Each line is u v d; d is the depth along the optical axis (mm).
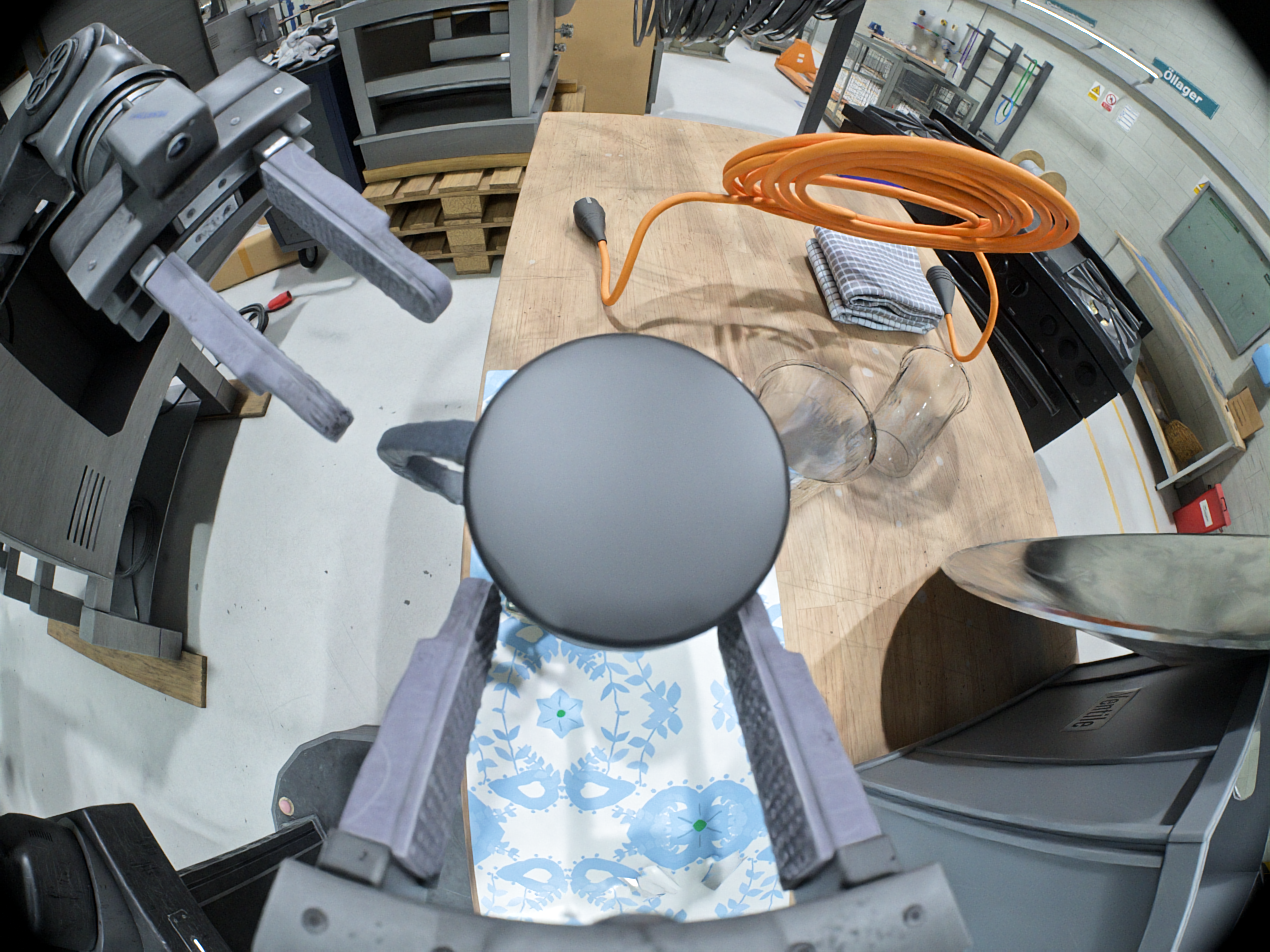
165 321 872
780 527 110
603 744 308
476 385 1443
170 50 325
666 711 324
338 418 118
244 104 80
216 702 898
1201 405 1527
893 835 214
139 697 806
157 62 312
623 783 297
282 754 889
